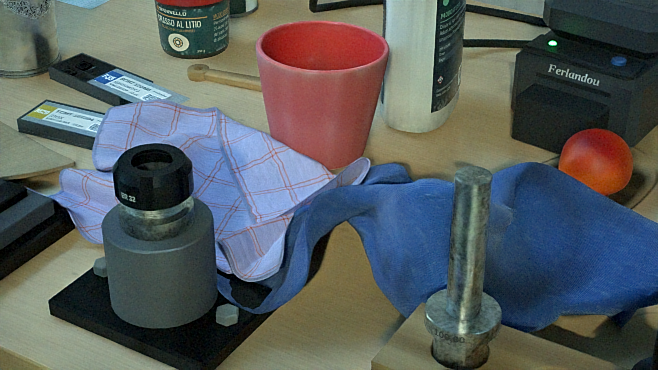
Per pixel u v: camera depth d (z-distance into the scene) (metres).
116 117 0.964
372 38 0.927
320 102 0.869
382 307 0.764
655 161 0.932
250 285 0.762
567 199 0.748
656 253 0.710
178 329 0.722
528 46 0.947
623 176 0.860
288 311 0.760
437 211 0.681
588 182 0.859
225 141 0.935
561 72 0.935
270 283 0.770
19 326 0.747
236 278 0.769
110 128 0.944
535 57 0.949
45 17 1.053
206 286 0.727
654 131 0.976
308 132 0.889
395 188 0.712
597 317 0.754
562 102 0.923
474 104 1.020
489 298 0.648
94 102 1.025
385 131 0.977
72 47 1.128
